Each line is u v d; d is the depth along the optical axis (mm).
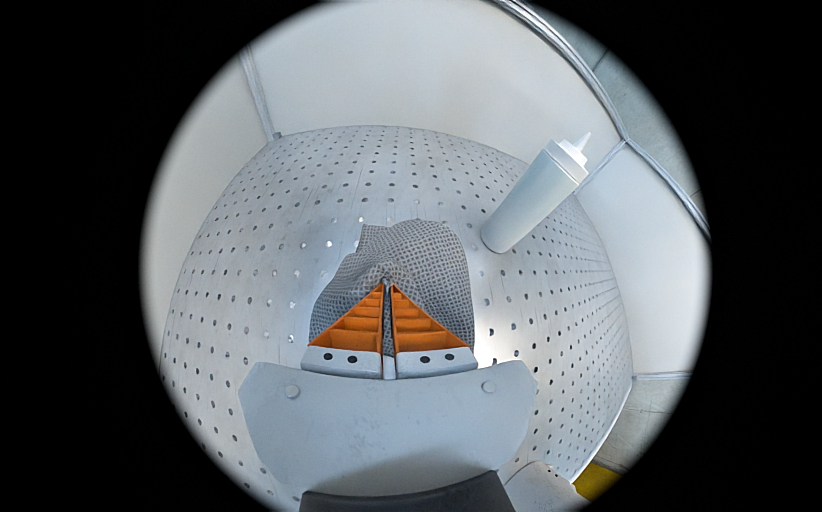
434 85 319
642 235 333
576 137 402
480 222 323
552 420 176
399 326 100
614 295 434
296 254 211
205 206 151
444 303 207
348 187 287
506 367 56
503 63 211
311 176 287
